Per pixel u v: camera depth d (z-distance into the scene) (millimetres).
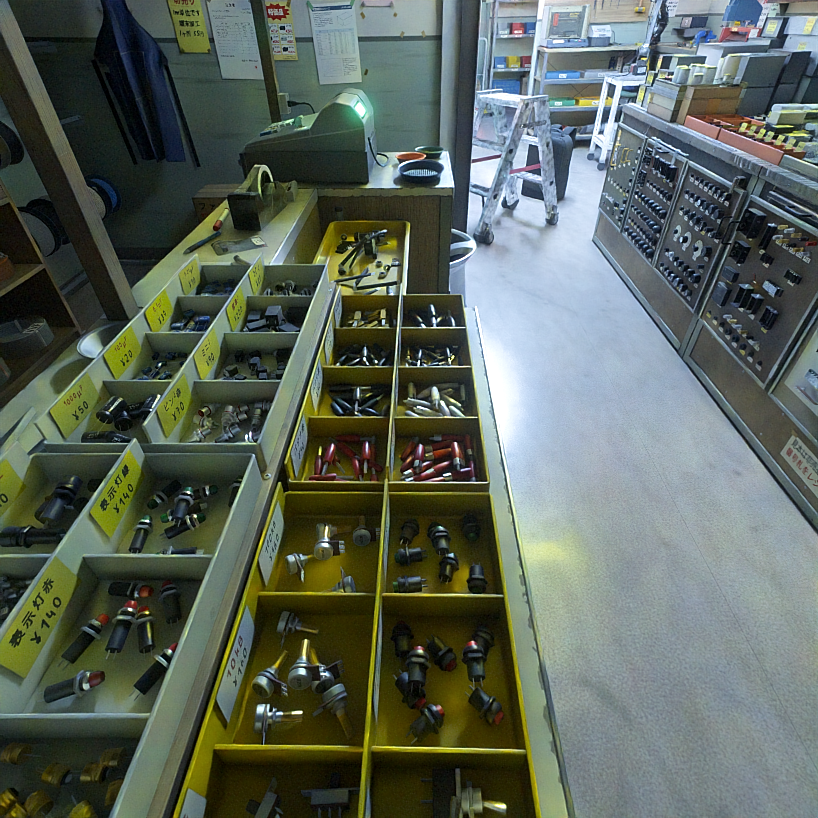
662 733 1001
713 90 2052
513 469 1576
